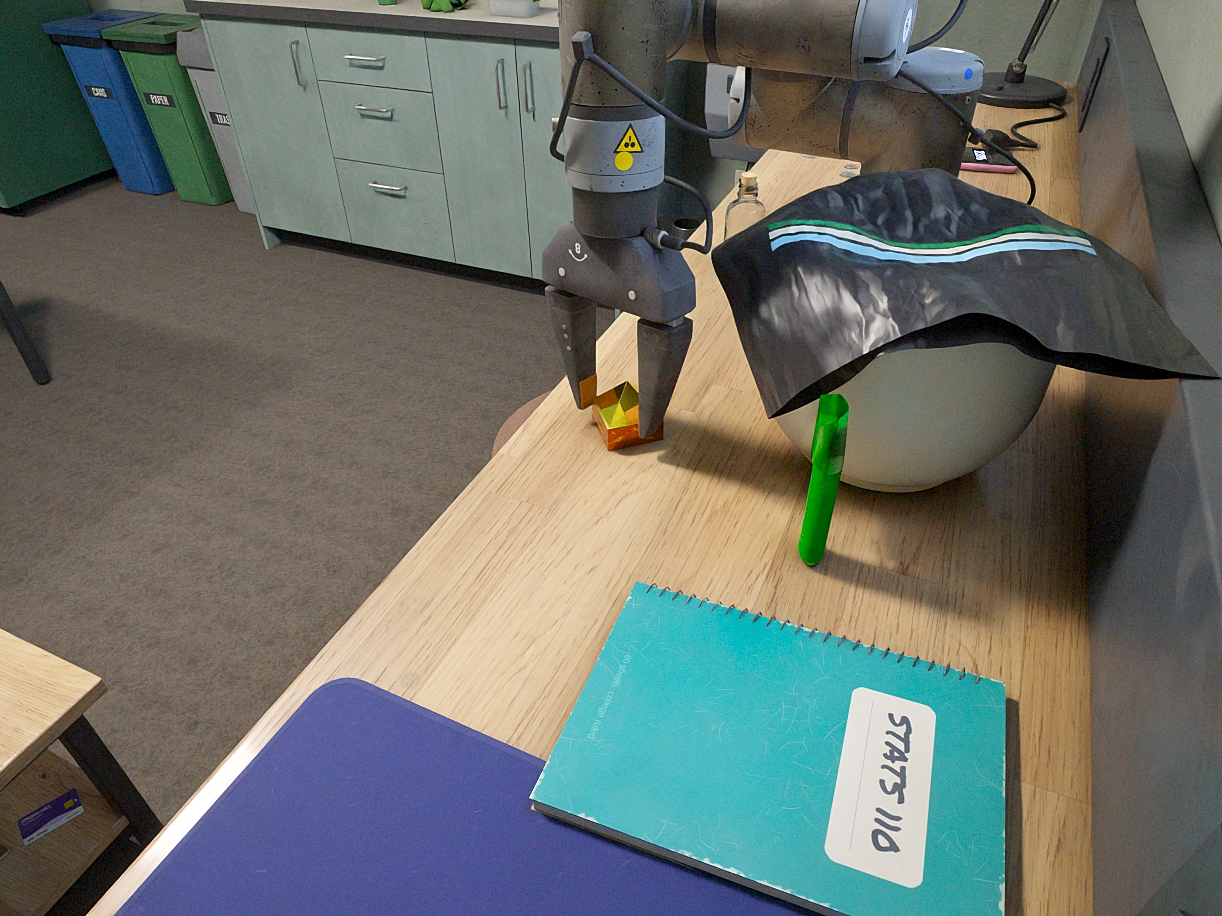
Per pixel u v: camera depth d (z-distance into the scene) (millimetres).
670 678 435
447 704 437
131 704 1585
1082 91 1279
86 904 1289
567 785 386
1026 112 1279
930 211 540
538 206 2619
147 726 1546
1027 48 1302
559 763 396
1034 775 400
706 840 365
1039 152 1128
